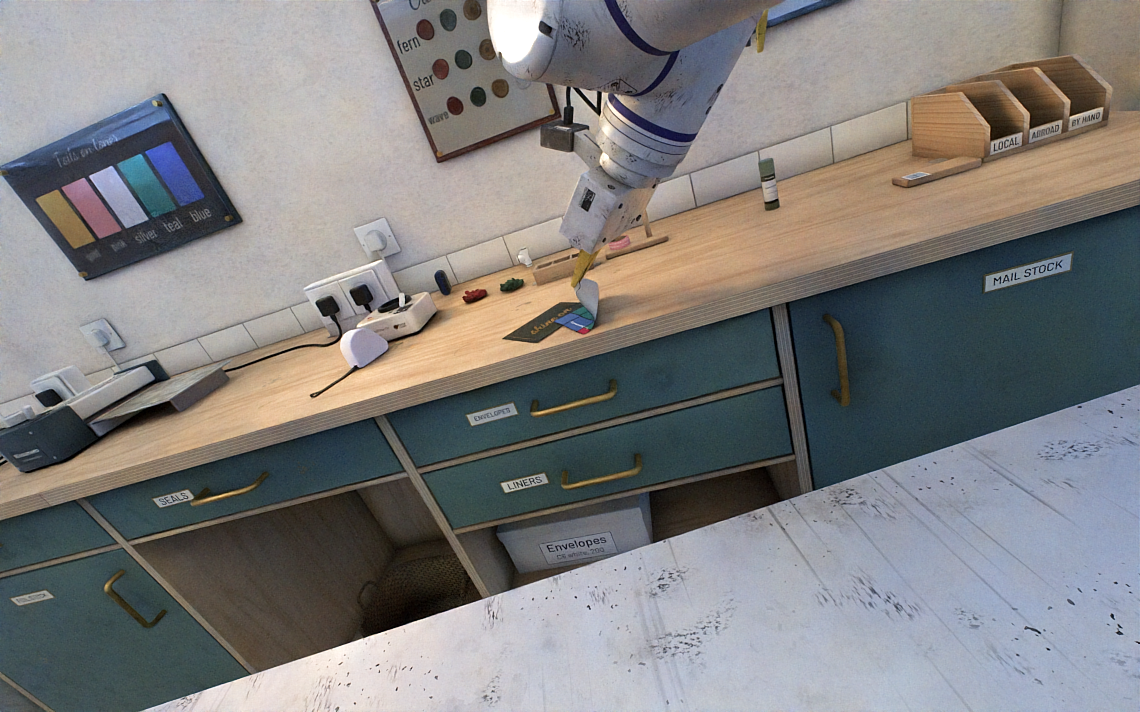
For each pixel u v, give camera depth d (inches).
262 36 38.61
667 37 12.06
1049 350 25.12
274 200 44.37
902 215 25.08
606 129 18.82
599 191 19.48
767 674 6.96
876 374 26.16
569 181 42.55
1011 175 25.12
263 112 41.10
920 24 36.46
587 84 15.07
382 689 8.77
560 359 25.03
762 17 24.73
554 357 24.99
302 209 44.63
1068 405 26.51
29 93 41.20
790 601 7.79
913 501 8.67
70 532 34.43
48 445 34.66
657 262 31.82
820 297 24.37
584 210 20.29
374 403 26.74
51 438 34.77
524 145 41.39
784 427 27.93
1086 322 24.37
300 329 49.85
